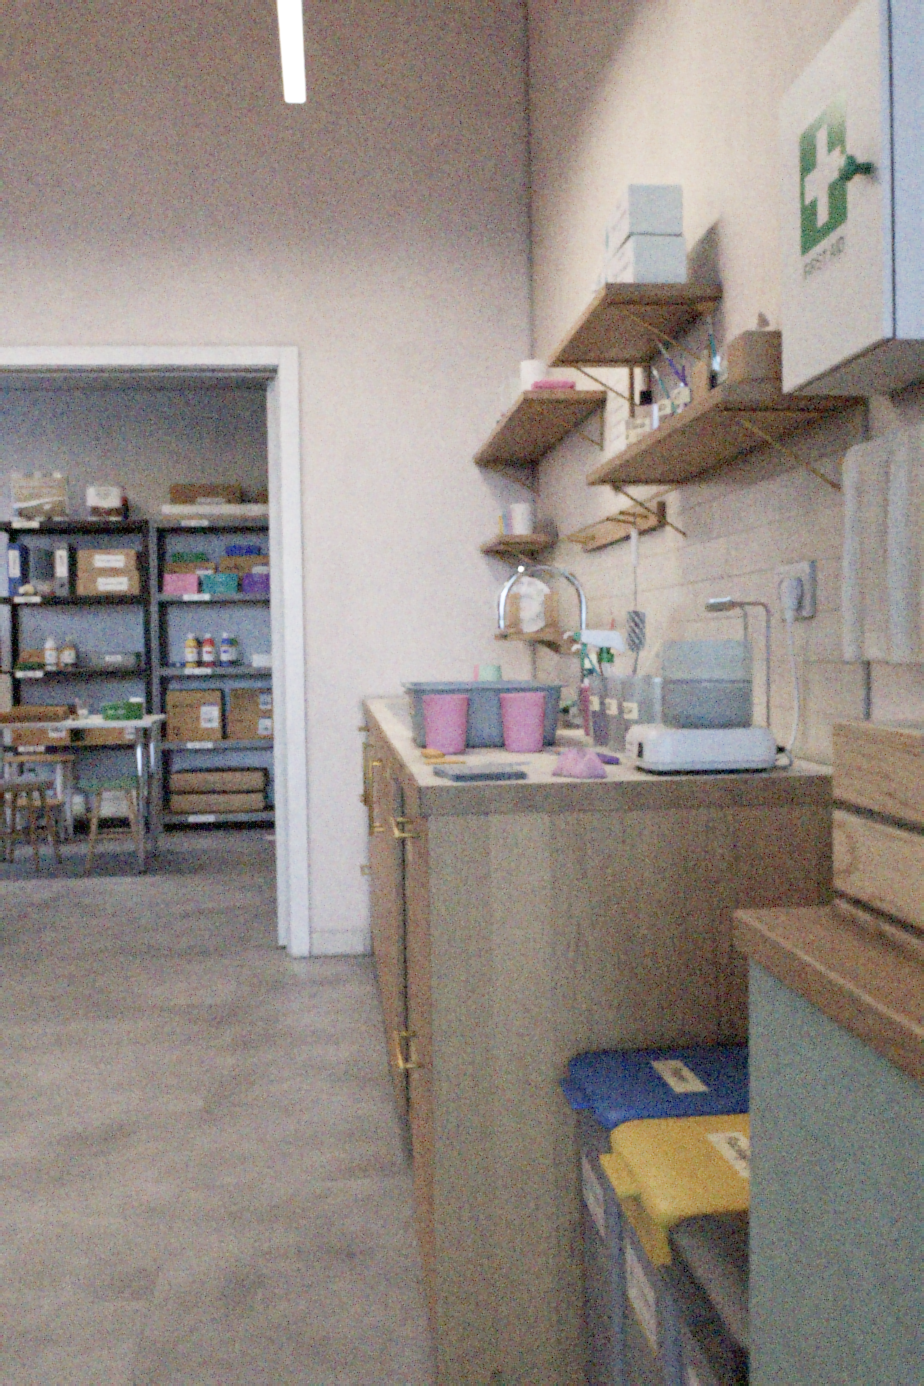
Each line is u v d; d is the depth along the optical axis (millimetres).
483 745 2371
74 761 8203
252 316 4541
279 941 4777
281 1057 3497
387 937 3185
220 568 8076
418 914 1983
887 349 1439
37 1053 3555
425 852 1805
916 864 761
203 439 8207
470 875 1755
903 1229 660
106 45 4461
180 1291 2219
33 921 5302
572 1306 1790
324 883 4636
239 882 6128
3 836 6509
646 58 2941
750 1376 913
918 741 756
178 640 8237
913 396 1641
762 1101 880
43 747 7737
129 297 4499
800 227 1620
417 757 2182
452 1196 1769
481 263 4610
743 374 1798
